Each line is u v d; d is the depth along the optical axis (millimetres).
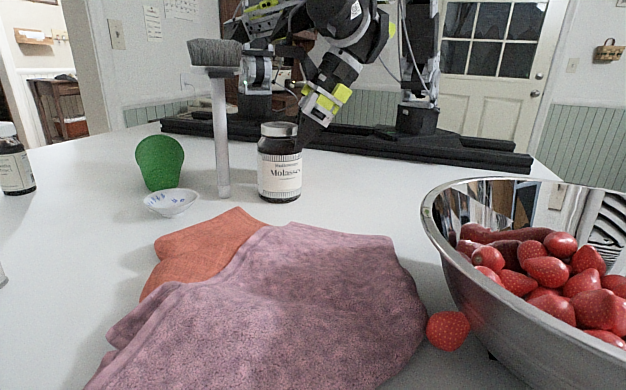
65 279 334
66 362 245
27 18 3185
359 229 463
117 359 222
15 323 278
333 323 252
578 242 348
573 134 2780
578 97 2678
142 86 1529
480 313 213
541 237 360
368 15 426
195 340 224
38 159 692
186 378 206
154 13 1527
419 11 675
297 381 207
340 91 449
